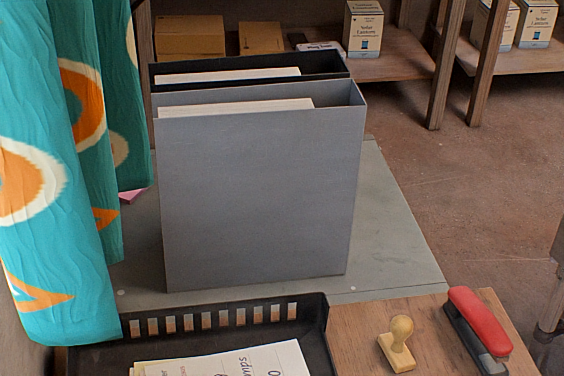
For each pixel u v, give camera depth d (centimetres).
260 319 106.5
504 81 322.8
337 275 118.5
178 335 101.9
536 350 181.7
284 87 103.4
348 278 118.3
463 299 104.6
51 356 101.7
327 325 106.2
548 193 259.4
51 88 36.3
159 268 118.2
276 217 108.5
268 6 304.4
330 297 114.8
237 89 101.9
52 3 40.9
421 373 100.1
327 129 100.5
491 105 306.0
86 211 41.2
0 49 34.6
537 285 222.4
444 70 272.4
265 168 102.5
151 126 263.3
